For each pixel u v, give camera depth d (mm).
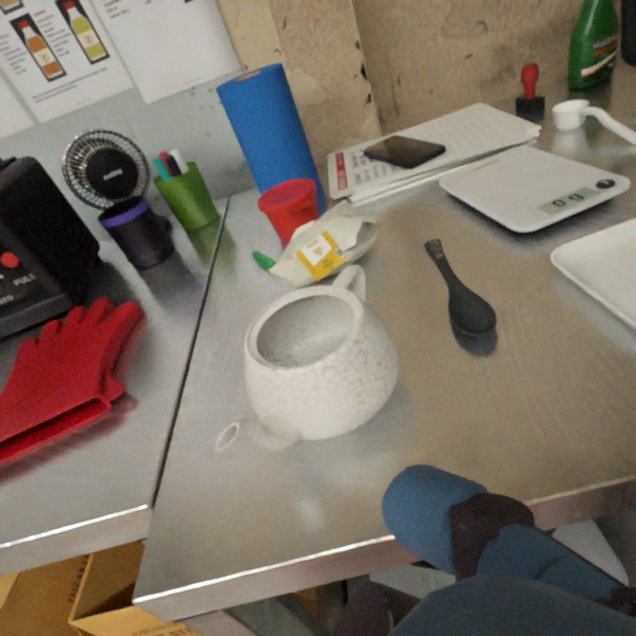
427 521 90
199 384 430
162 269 686
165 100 866
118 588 732
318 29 726
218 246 706
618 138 559
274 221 604
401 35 844
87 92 842
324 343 397
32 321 634
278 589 288
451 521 85
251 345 318
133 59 816
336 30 729
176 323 539
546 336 342
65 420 449
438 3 818
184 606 289
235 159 952
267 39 725
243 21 707
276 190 631
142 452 380
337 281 359
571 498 252
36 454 423
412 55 868
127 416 426
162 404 424
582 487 249
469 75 901
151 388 450
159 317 565
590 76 714
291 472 317
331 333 397
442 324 390
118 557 753
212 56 827
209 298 563
